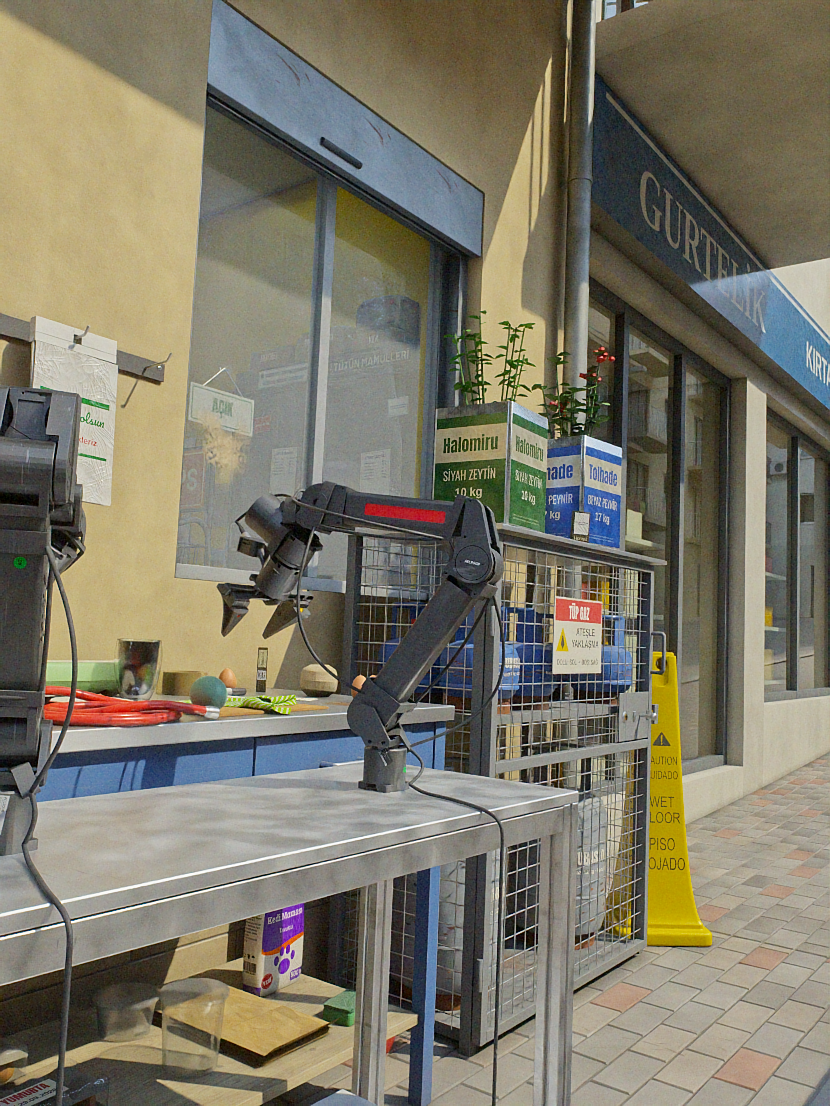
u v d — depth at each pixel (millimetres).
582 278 3499
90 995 1900
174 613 2093
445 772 1519
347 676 2438
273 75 2387
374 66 2710
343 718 1687
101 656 1940
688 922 2984
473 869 2155
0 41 1791
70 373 1828
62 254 1888
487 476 2444
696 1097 1970
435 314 3197
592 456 2832
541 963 1353
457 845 1151
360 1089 1543
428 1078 1894
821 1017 2433
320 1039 1760
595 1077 2041
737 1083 2041
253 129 2427
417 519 1335
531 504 2520
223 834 998
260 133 2445
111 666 1778
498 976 1144
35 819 865
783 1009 2472
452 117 3029
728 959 2850
